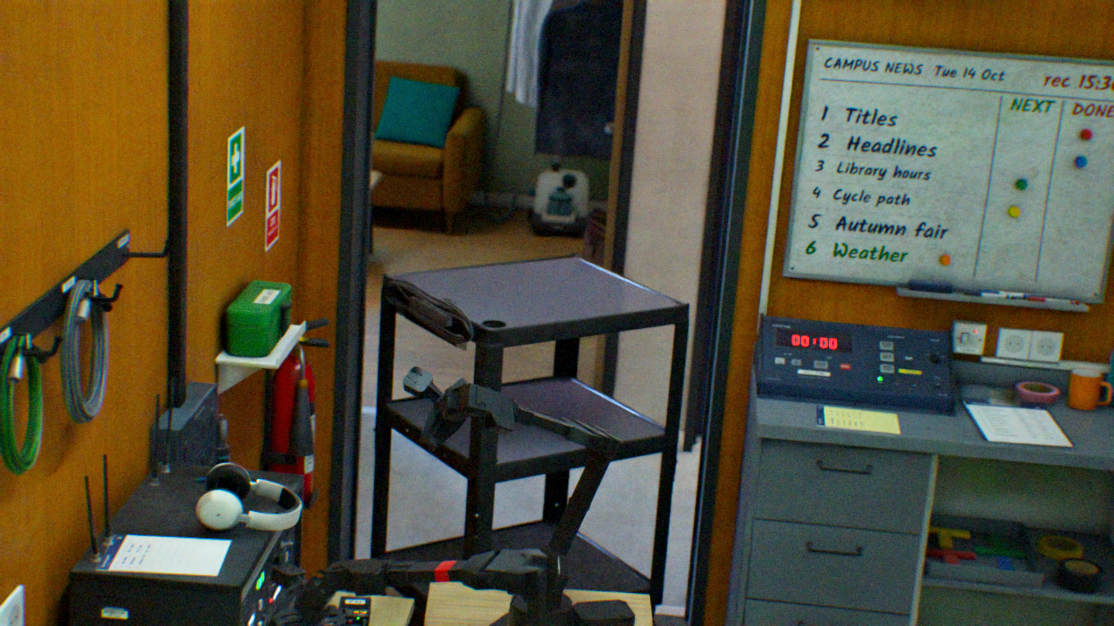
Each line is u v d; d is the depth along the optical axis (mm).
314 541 5379
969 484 5135
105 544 3299
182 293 3819
